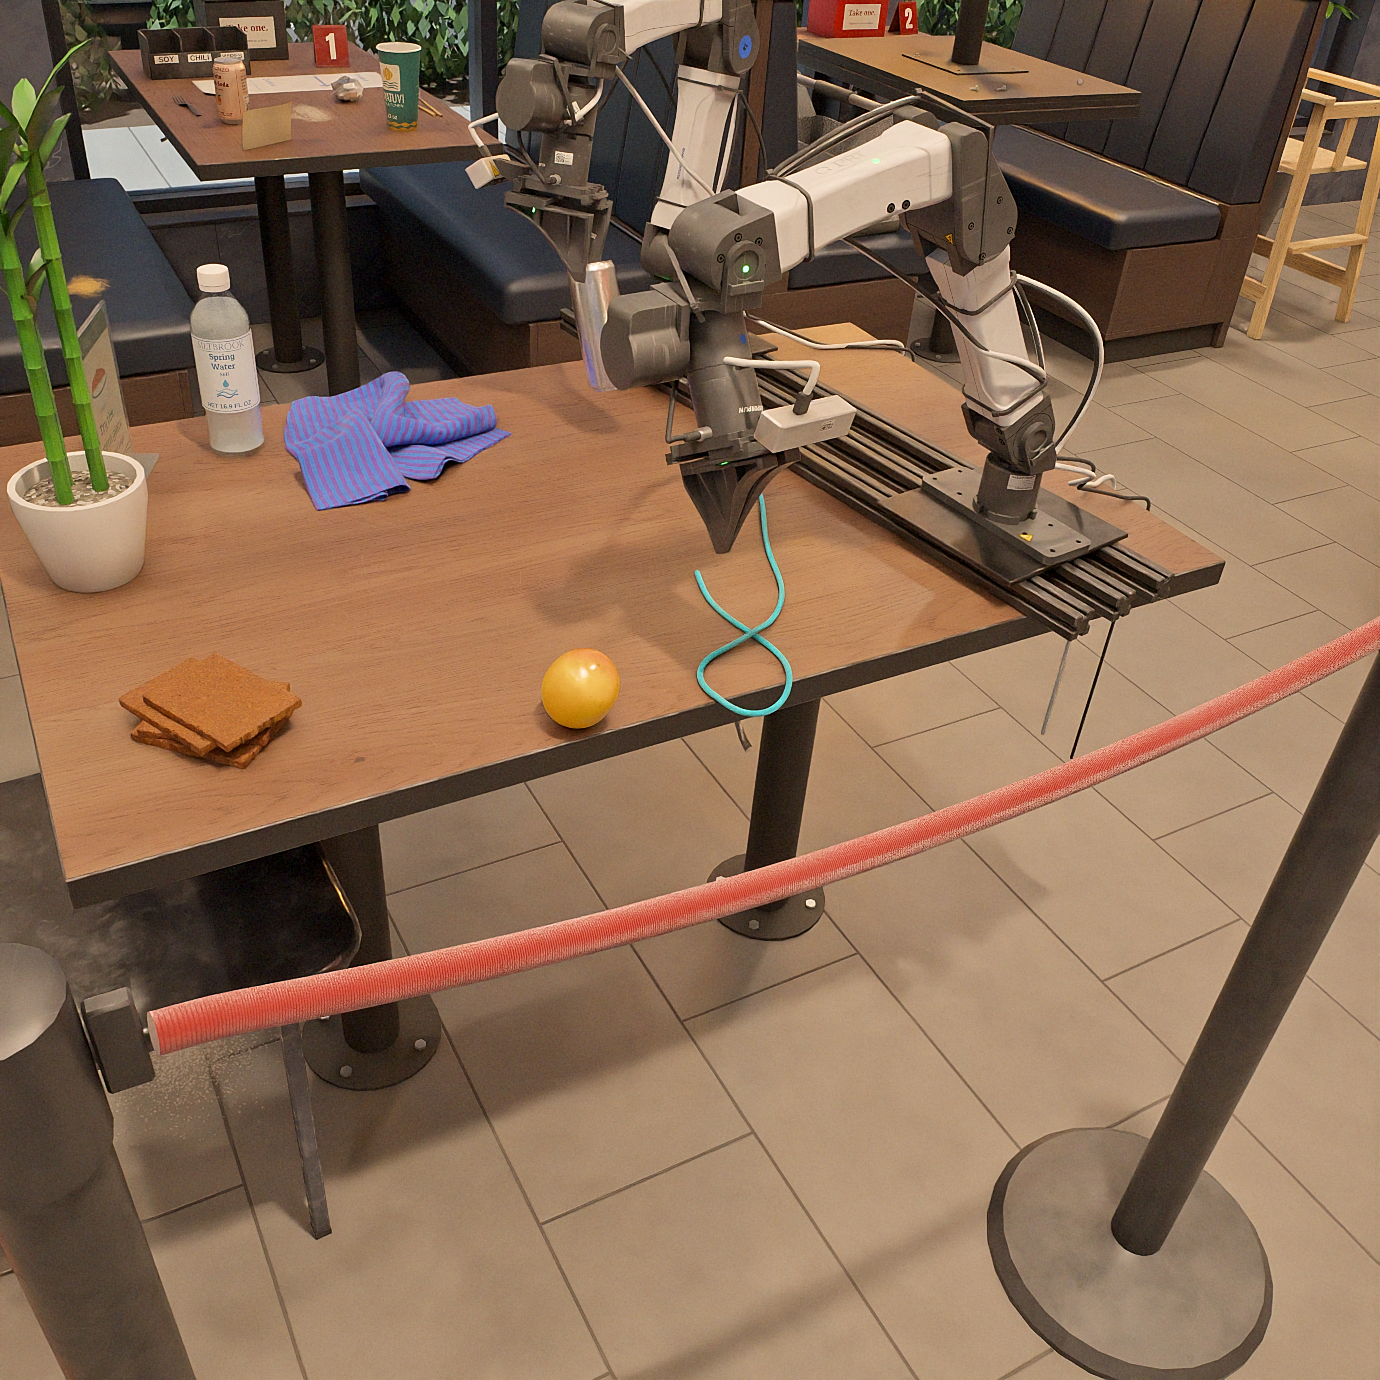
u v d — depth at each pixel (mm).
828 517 1477
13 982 566
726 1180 1644
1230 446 3548
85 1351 682
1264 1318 1517
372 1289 1497
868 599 1342
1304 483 3393
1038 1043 1852
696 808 2209
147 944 1303
